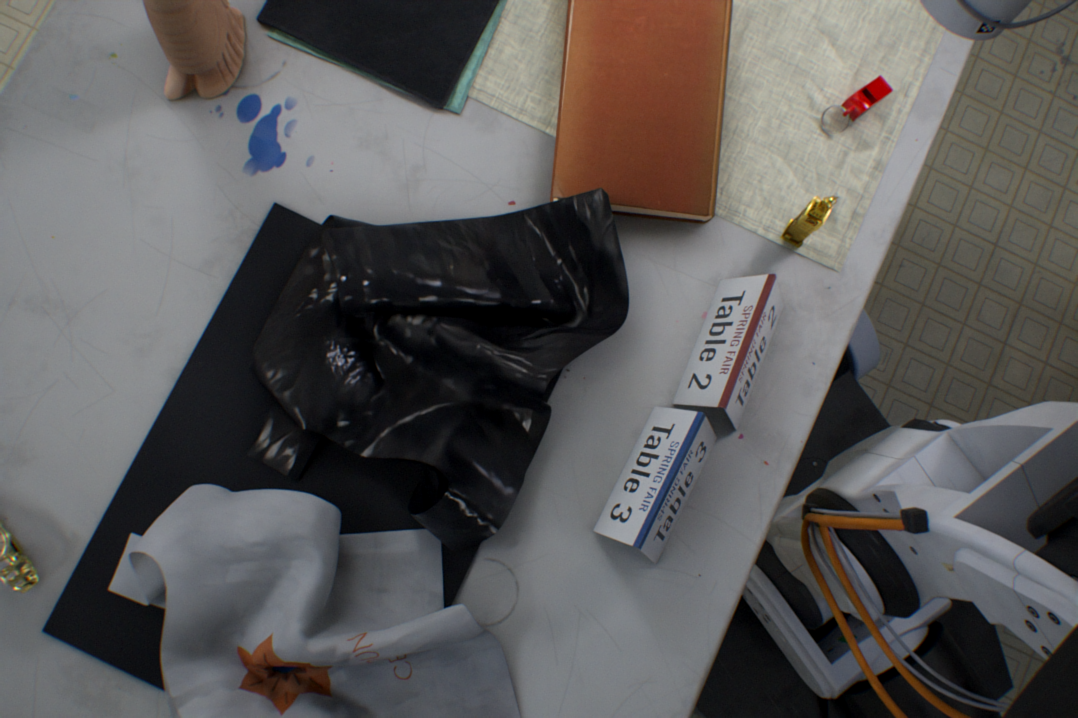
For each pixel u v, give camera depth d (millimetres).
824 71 991
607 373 933
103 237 917
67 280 909
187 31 832
